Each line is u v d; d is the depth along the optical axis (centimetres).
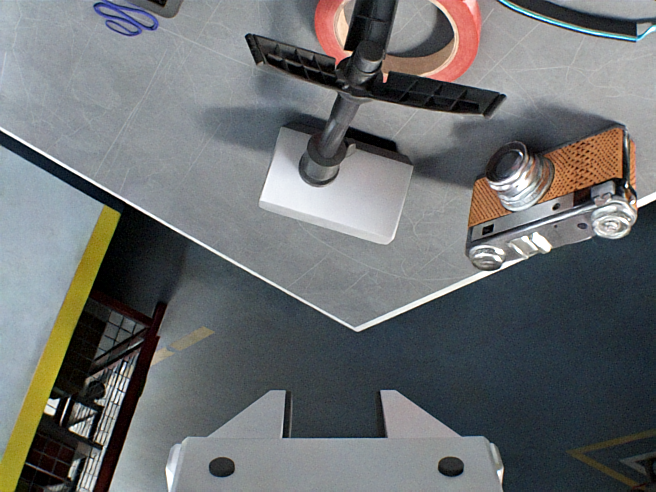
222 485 19.0
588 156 59.5
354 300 88.1
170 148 73.4
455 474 19.3
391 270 81.8
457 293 246.5
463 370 285.9
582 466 336.6
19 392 197.1
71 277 216.0
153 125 71.2
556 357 265.5
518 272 231.1
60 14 62.2
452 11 52.3
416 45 57.7
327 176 61.8
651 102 56.8
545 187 60.8
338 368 304.9
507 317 251.6
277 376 322.4
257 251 84.3
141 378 277.6
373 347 285.6
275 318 283.5
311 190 64.6
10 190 213.7
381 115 64.4
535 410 300.6
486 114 45.1
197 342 313.1
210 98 66.9
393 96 50.4
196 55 63.1
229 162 73.3
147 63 65.0
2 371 196.4
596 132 60.4
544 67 56.7
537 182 60.4
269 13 58.1
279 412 25.6
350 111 54.0
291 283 88.0
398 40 57.7
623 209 55.7
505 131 62.8
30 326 204.7
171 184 77.9
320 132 60.9
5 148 216.6
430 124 64.0
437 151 66.3
